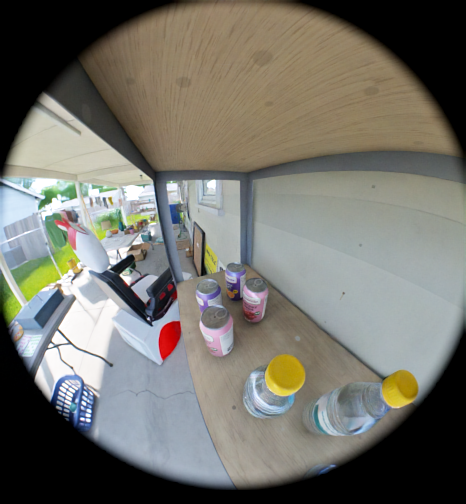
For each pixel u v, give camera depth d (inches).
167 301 35.95
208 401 5.60
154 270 84.64
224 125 4.89
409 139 2.22
